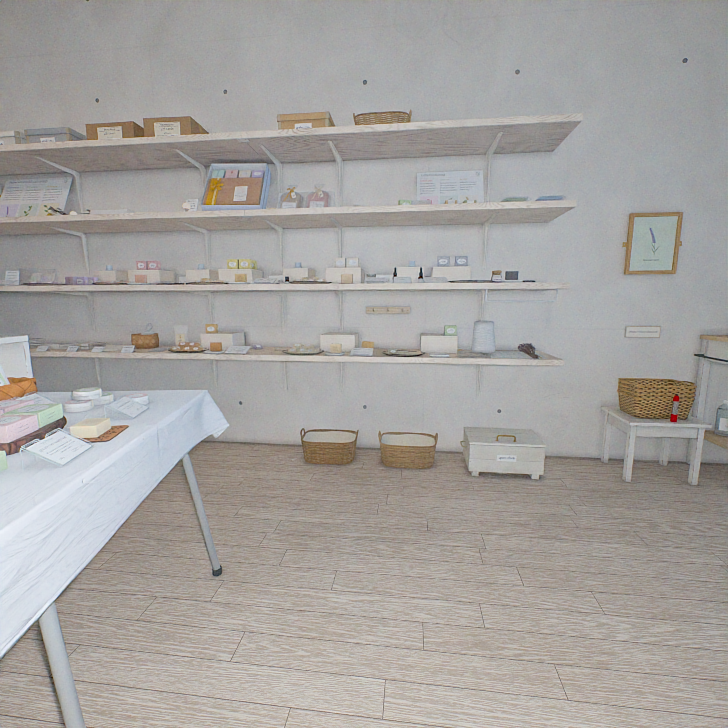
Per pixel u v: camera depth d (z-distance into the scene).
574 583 1.448
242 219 2.322
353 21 2.382
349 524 1.833
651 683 1.069
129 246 2.769
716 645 1.187
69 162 2.533
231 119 2.555
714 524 1.831
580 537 1.731
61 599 1.372
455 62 2.349
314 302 2.670
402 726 0.961
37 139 2.483
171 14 2.502
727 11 2.151
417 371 2.656
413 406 2.696
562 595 1.389
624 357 2.484
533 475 2.294
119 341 2.889
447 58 2.351
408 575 1.491
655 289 2.404
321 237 2.599
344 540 1.710
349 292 2.632
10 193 2.760
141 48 2.556
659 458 2.511
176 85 2.564
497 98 2.351
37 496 0.619
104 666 1.120
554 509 1.964
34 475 0.693
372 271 2.592
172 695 1.037
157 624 1.266
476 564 1.554
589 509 1.964
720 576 1.485
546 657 1.147
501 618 1.289
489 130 2.065
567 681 1.075
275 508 1.975
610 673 1.098
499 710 0.999
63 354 2.490
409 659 1.141
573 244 2.421
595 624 1.265
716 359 2.215
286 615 1.302
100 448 0.821
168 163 2.553
